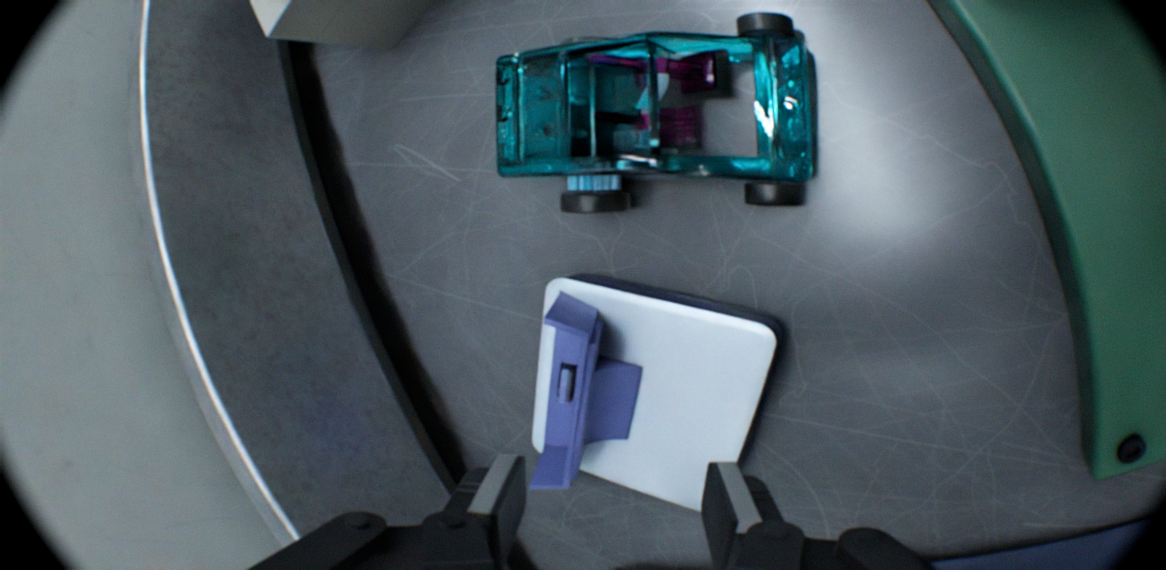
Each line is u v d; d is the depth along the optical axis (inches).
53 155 7.05
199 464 8.20
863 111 6.51
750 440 8.55
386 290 12.42
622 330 8.45
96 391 7.00
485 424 11.75
